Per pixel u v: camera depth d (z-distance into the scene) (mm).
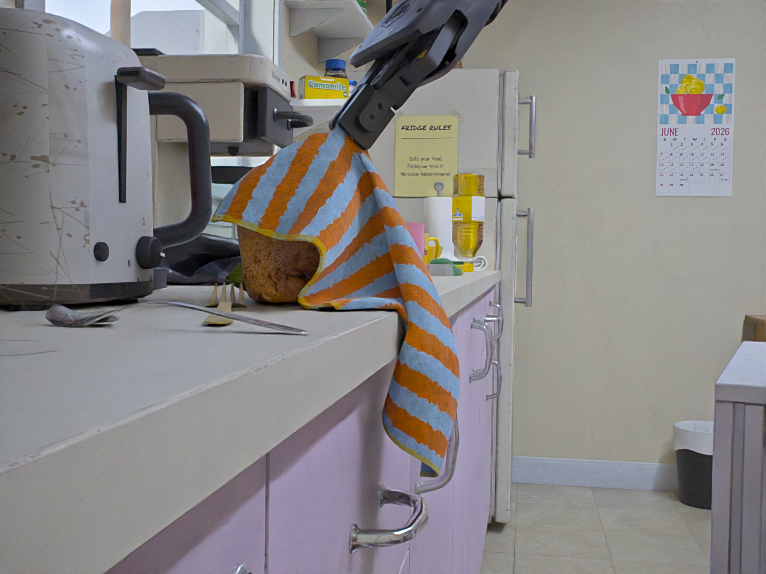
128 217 625
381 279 657
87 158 575
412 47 668
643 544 2973
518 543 2963
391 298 631
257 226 618
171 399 229
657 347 3681
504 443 3044
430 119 3055
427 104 3058
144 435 209
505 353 3036
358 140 658
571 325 3734
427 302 623
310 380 370
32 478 162
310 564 472
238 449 279
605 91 3689
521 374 3772
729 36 3606
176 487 229
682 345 3665
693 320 3655
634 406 3701
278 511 408
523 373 3771
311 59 2908
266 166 635
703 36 3622
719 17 3611
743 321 3624
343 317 544
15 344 354
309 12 2623
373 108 658
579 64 3703
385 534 582
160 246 649
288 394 336
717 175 3622
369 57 692
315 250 636
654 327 3681
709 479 3389
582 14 3696
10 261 546
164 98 921
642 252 3681
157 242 644
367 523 643
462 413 1608
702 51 3624
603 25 3684
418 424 618
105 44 608
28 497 161
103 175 592
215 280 1054
